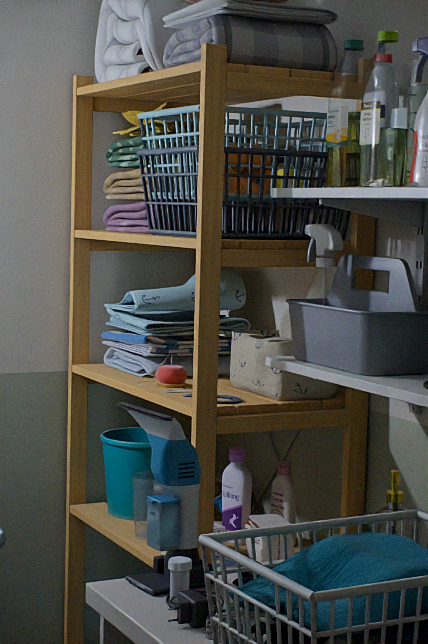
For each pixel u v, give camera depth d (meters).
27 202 2.870
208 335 2.311
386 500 2.229
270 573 1.641
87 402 2.948
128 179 2.848
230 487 2.639
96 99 2.888
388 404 2.437
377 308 2.209
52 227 2.903
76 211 2.891
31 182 2.870
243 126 2.960
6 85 2.822
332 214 2.610
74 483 2.953
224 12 2.347
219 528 2.539
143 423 2.201
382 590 1.603
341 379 2.105
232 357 2.613
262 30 2.375
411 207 2.294
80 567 2.980
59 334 2.936
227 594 1.770
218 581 1.784
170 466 2.161
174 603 2.106
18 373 2.899
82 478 2.961
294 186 2.430
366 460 2.510
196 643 1.922
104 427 3.011
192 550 2.214
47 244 2.902
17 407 2.906
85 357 2.935
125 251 2.958
